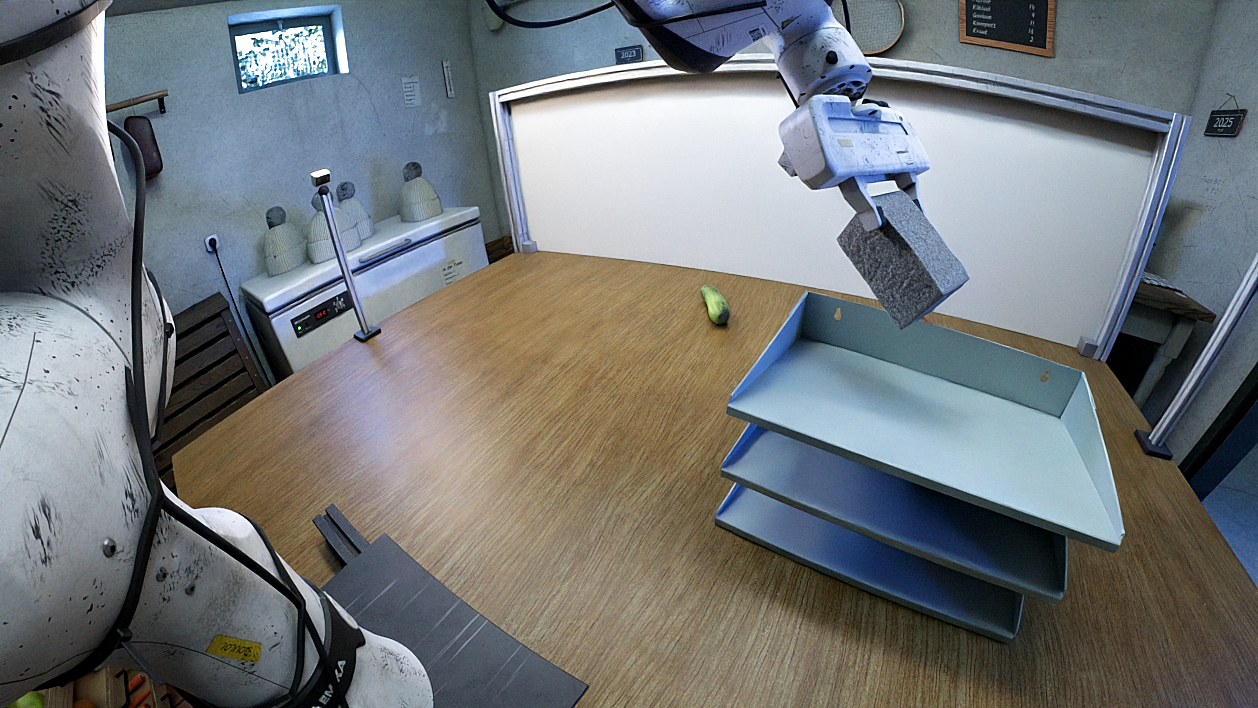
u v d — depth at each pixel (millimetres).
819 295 494
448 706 253
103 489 68
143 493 87
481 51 2160
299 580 197
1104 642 187
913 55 1101
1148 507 274
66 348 70
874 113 310
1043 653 212
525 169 1302
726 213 1029
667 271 1155
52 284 76
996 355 358
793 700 267
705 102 907
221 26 997
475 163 2500
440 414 689
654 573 412
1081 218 515
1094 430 233
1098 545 161
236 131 1251
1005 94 495
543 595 398
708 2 270
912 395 381
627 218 1196
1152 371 639
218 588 118
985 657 237
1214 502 627
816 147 286
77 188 73
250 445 631
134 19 694
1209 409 477
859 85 315
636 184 1125
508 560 439
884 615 315
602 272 1192
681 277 1109
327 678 168
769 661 306
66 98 54
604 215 1232
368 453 609
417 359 863
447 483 549
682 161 1020
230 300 1440
